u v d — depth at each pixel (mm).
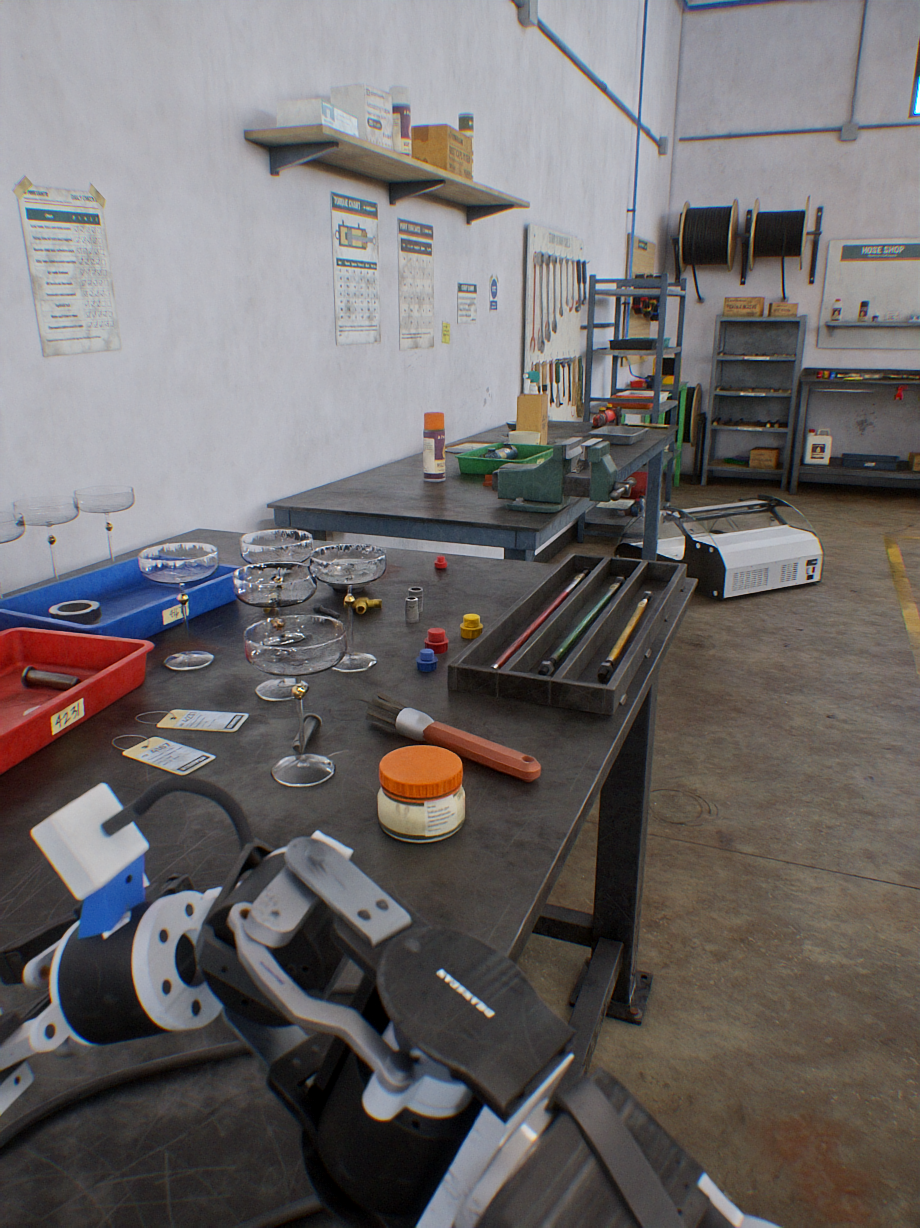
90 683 1066
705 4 6997
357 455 2904
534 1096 304
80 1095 561
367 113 2398
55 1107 553
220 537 1998
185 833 855
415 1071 305
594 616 1443
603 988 1687
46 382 1703
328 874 353
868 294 7192
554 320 4546
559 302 4736
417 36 2954
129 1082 578
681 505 6805
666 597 1454
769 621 4223
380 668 1256
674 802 2651
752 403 7735
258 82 2199
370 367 2917
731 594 4519
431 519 2191
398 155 2458
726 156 7293
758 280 7469
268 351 2371
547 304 4419
